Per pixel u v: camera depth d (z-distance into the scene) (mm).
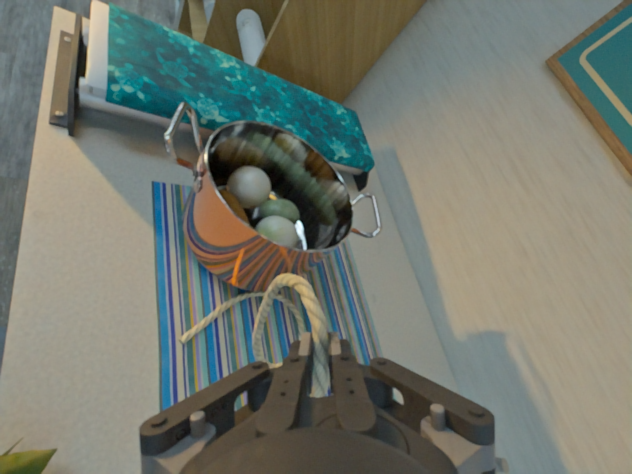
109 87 396
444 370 697
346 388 111
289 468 51
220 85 523
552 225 567
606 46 506
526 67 611
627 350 482
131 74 420
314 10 754
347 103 1052
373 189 866
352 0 755
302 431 60
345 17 790
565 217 552
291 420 90
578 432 527
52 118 417
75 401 311
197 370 390
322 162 526
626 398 481
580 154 538
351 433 61
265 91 595
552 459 555
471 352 680
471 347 680
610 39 502
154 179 473
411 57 840
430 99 787
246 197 498
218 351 416
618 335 491
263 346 458
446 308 731
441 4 771
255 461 54
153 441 96
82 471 293
